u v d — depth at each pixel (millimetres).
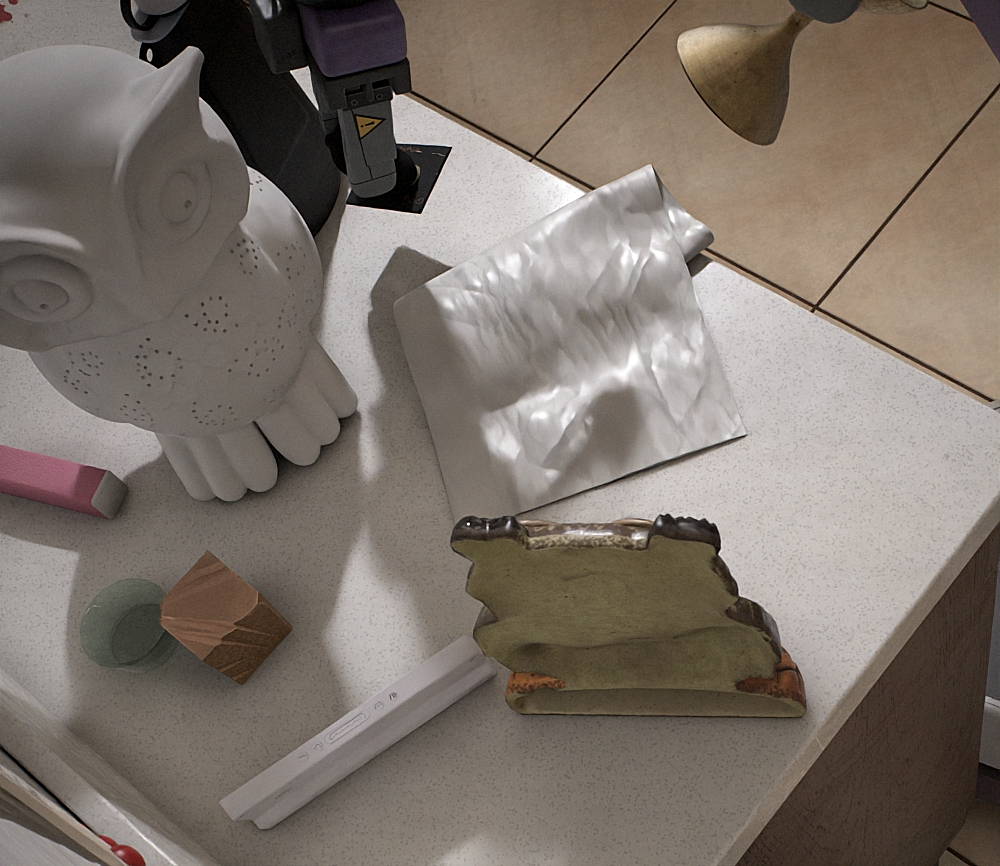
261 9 744
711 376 848
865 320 1901
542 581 626
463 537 572
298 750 745
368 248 944
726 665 715
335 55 738
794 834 886
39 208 664
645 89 2128
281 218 794
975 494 791
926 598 784
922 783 1161
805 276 1947
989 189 1941
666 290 871
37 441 937
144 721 840
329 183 952
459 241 931
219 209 733
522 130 2145
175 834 771
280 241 791
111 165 664
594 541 571
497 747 790
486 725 796
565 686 742
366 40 739
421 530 853
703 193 2034
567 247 871
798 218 1985
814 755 779
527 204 932
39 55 680
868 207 1969
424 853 774
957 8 2071
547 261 867
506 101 2173
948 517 789
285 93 889
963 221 1930
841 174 1999
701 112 2091
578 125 2127
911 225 1944
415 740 801
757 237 1987
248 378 798
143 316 722
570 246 872
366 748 784
